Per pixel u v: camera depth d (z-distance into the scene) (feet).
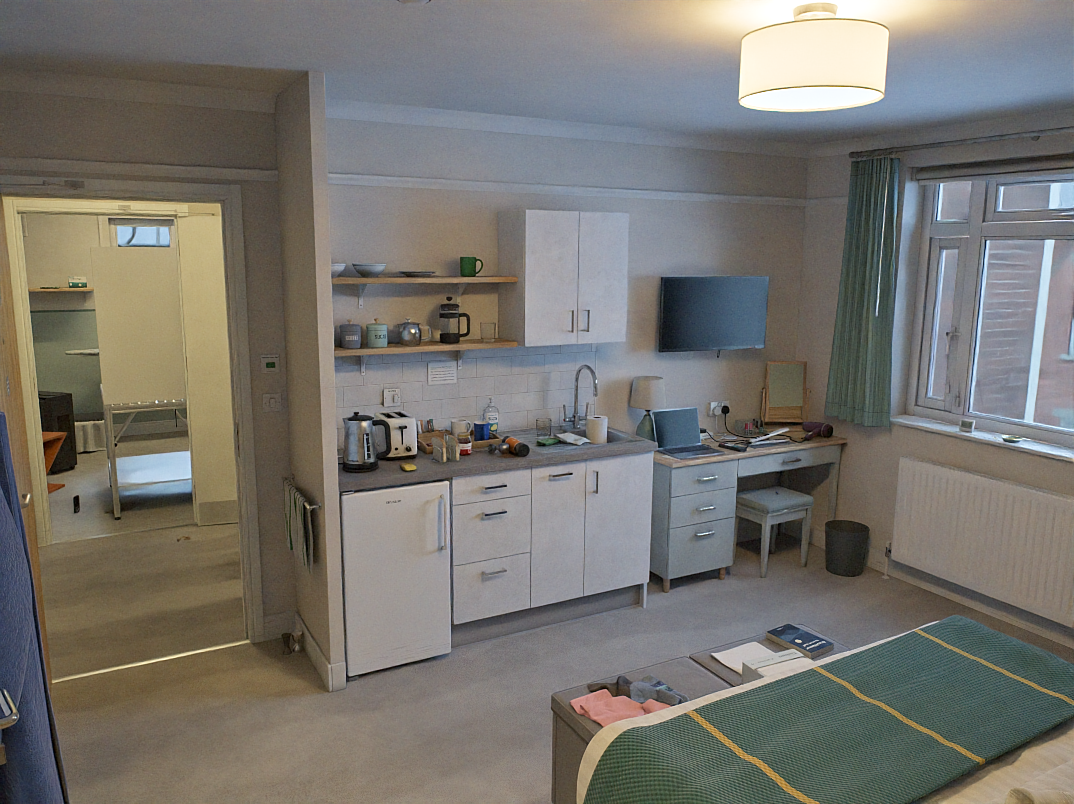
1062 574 12.722
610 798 6.373
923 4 7.219
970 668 7.856
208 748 10.188
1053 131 12.330
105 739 10.350
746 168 16.192
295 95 10.761
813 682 7.546
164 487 21.298
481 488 12.344
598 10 7.501
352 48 8.999
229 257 11.909
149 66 9.967
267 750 10.160
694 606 14.419
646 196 15.138
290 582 13.111
